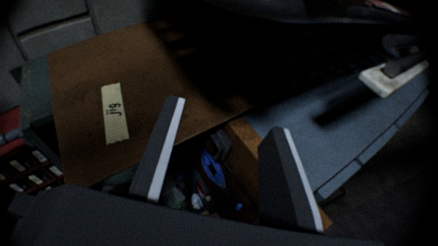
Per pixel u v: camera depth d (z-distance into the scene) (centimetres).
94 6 48.9
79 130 34.9
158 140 7.3
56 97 39.4
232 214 59.5
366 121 42.7
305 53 49.4
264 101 39.7
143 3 55.1
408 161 74.7
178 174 107.0
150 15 58.8
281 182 8.4
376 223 98.3
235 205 48.5
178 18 58.0
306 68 45.9
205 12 60.4
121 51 48.4
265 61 46.9
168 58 46.8
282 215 7.7
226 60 46.8
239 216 54.6
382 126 42.2
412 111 46.6
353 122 42.2
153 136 7.5
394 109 45.9
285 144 9.6
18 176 49.0
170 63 45.8
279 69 45.4
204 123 36.3
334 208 124.1
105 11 51.3
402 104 47.4
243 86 41.9
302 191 7.6
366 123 42.3
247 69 45.1
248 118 41.0
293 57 48.2
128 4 53.2
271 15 13.2
